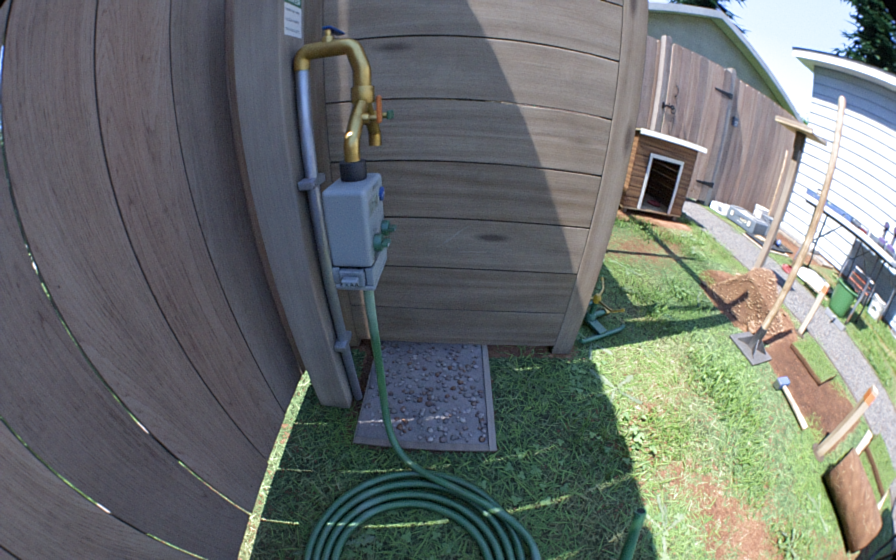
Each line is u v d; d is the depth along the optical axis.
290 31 0.333
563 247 0.768
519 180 0.675
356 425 0.762
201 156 0.384
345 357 0.722
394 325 0.938
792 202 2.703
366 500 0.593
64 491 0.100
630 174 2.075
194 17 0.254
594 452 0.692
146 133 0.256
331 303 0.627
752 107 2.186
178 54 0.260
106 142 0.193
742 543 0.358
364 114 0.392
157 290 0.322
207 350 0.437
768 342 0.984
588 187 0.672
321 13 0.458
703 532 0.432
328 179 0.683
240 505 0.456
